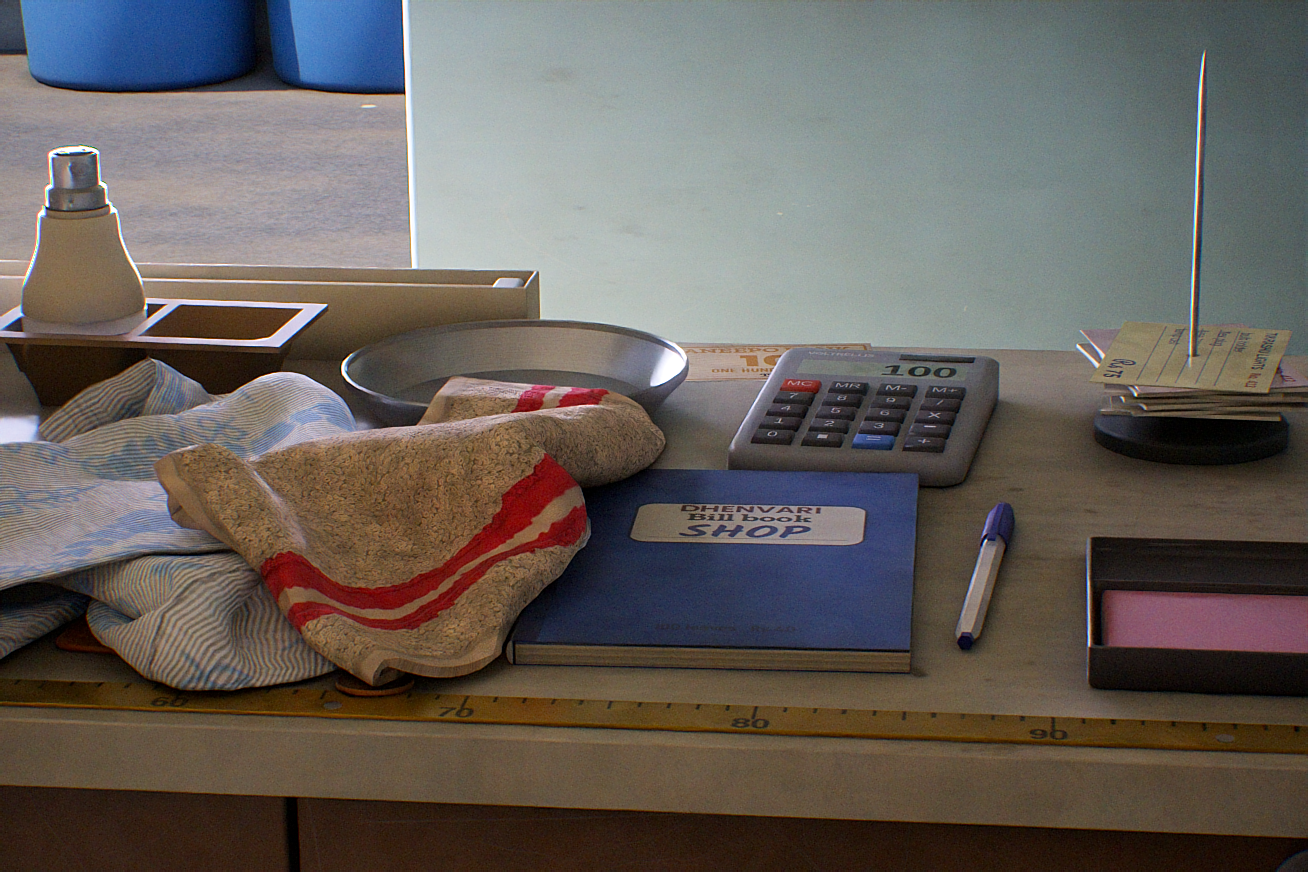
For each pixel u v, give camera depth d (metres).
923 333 1.782
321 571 1.130
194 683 1.080
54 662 1.120
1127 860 1.046
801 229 1.774
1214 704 1.068
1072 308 1.767
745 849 1.063
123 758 1.067
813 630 1.116
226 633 1.089
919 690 1.083
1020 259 1.763
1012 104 1.739
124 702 1.077
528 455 1.163
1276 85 1.717
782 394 1.380
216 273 1.546
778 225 1.776
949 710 1.065
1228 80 1.720
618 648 1.107
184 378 1.347
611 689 1.088
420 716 1.061
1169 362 1.352
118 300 1.425
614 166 1.778
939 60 1.737
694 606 1.142
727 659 1.104
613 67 1.762
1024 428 1.390
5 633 1.112
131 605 1.115
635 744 1.041
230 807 1.084
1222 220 1.742
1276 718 1.055
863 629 1.117
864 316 1.784
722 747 1.038
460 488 1.168
